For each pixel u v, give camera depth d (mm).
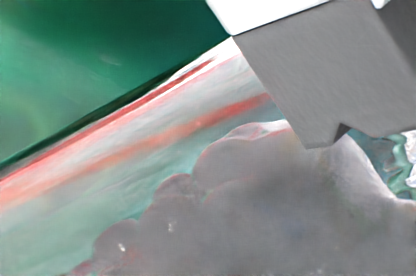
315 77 71
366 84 68
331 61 69
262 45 74
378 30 64
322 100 72
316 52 70
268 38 73
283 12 70
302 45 70
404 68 65
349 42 67
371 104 69
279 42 72
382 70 66
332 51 69
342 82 70
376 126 70
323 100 72
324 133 75
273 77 75
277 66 74
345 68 69
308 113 74
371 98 69
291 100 75
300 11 69
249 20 73
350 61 68
